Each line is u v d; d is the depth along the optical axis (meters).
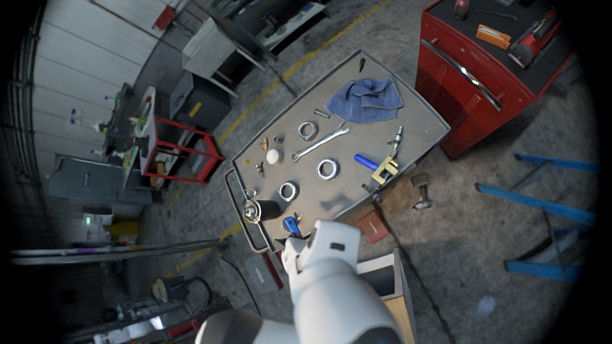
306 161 0.642
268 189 0.699
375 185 0.519
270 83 1.985
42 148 1.097
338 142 0.598
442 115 0.761
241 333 0.116
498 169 0.822
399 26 1.337
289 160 0.676
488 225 0.804
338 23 1.690
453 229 0.943
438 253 0.962
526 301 0.482
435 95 0.701
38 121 0.895
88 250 0.639
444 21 0.357
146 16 1.124
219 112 2.150
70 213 2.131
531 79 0.217
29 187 1.140
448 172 1.032
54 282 2.518
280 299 1.476
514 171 0.746
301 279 0.181
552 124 0.569
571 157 0.459
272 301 1.511
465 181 0.954
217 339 0.104
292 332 0.139
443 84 0.587
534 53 0.182
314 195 0.607
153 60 1.575
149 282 3.227
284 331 0.138
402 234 1.127
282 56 1.987
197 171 2.039
